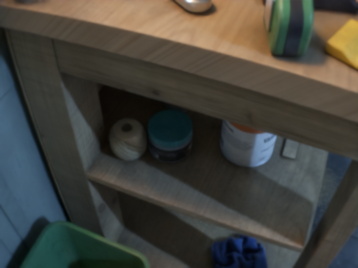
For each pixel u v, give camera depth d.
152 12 0.466
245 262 0.996
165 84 0.526
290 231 0.706
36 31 0.500
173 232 1.099
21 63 0.611
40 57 0.583
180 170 0.790
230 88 0.489
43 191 0.866
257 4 0.483
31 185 0.812
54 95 0.637
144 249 1.063
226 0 0.487
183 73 0.501
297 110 0.473
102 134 0.802
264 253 0.998
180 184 0.769
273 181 0.776
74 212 0.941
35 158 0.801
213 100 0.514
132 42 0.454
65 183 0.847
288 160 0.810
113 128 0.772
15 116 0.698
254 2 0.486
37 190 0.840
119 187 0.766
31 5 0.481
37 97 0.660
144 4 0.477
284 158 0.813
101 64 0.544
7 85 0.651
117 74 0.547
